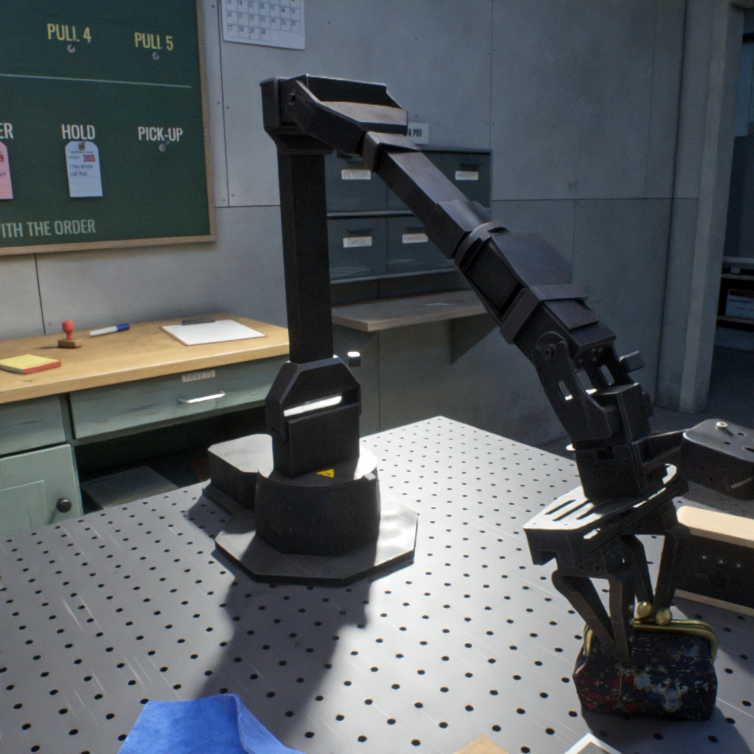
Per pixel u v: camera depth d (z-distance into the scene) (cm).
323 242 66.5
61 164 188.2
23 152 181.7
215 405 172.3
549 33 298.7
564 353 43.9
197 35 203.7
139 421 160.9
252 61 218.6
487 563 67.3
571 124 319.2
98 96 190.5
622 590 42.0
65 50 182.8
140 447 218.7
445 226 49.9
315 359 68.0
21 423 144.7
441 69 266.0
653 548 69.4
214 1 207.2
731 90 355.4
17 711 47.8
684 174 376.7
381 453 96.5
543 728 46.0
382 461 93.6
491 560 67.8
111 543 72.0
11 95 177.1
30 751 44.2
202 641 55.8
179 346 177.5
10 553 69.9
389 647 54.9
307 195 64.4
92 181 193.1
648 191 368.5
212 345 178.1
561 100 311.8
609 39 324.5
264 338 185.8
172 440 225.0
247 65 217.9
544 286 46.1
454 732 45.8
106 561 68.4
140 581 64.7
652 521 47.8
